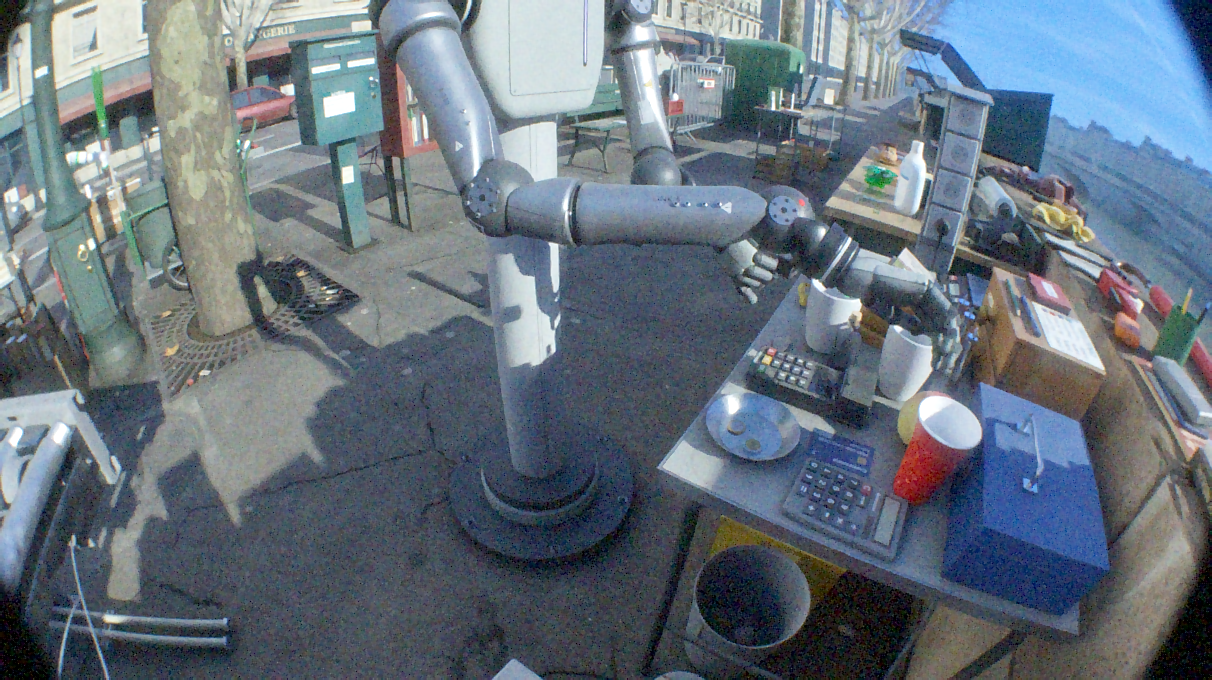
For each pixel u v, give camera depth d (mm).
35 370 1039
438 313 2207
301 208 3748
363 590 1014
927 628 767
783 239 460
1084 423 484
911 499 429
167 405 1499
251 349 1890
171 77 1372
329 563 1065
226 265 1934
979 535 311
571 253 2811
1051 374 438
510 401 1102
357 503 1256
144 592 798
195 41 1380
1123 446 349
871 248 1136
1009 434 396
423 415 1610
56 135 1040
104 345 1504
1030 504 312
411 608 992
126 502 1039
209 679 670
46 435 426
